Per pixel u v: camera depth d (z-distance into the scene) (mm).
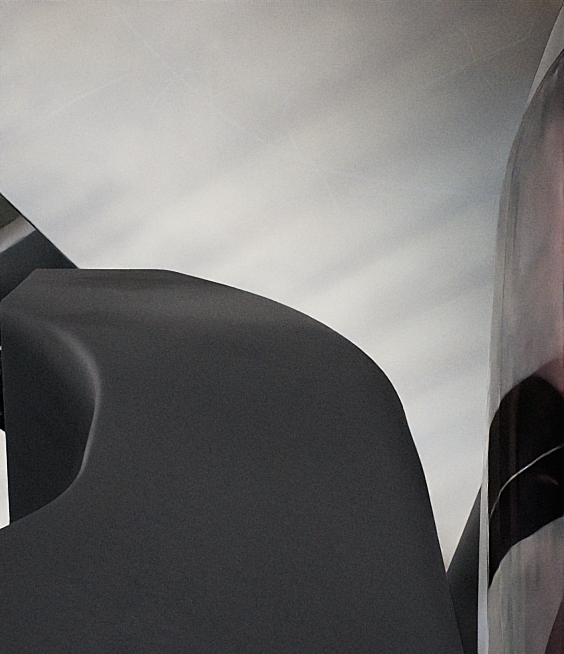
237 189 254
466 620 188
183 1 233
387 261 259
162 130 249
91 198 259
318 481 90
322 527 85
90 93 246
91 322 120
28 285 141
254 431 96
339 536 84
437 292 262
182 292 137
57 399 119
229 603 78
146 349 111
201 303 130
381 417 98
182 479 90
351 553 83
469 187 248
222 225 259
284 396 101
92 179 257
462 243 255
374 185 250
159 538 84
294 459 93
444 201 250
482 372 272
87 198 259
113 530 85
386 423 98
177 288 139
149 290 138
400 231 255
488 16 228
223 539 84
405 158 246
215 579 80
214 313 125
